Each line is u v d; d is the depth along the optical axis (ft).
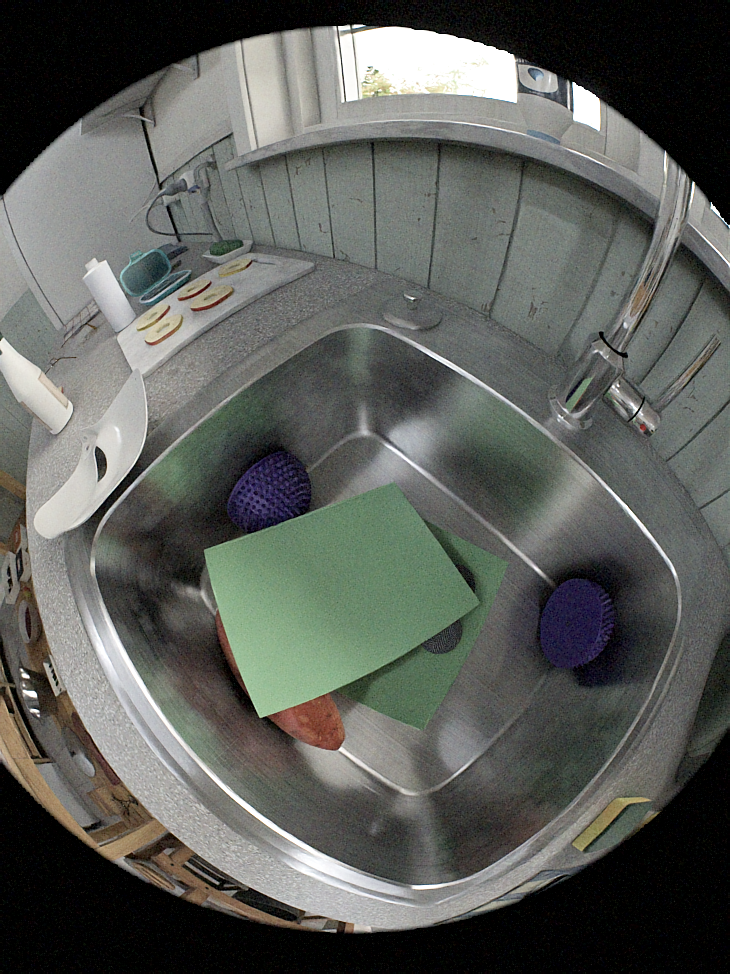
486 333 0.820
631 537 0.535
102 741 0.291
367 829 0.344
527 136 0.186
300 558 0.856
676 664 0.269
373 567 0.858
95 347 1.116
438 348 0.781
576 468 0.611
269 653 0.655
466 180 0.506
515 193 0.442
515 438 0.734
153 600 0.716
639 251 0.277
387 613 0.764
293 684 0.607
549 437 0.635
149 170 1.085
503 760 0.547
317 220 1.069
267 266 1.144
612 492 0.546
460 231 0.703
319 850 0.210
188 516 0.873
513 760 0.512
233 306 0.958
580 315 0.623
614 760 0.199
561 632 0.743
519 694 0.770
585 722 0.416
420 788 0.615
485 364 0.747
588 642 0.590
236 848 0.179
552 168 0.263
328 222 1.044
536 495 0.794
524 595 0.956
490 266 0.742
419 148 0.472
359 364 0.998
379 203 0.796
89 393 0.886
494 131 0.227
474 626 0.901
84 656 0.414
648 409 0.411
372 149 0.561
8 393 2.046
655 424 0.405
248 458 0.946
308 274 1.097
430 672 0.839
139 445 0.628
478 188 0.508
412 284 1.001
